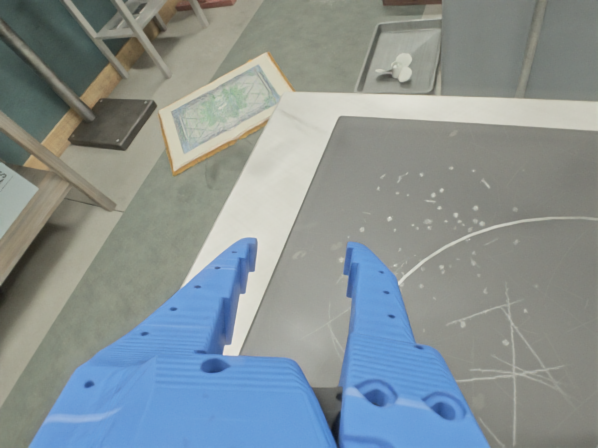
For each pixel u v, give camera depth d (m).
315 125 0.353
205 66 2.120
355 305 0.094
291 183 0.323
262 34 2.122
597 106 0.275
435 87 1.509
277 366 0.058
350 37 1.859
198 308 0.087
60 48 1.987
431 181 0.248
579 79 1.063
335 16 2.000
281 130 0.363
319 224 0.257
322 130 0.347
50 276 1.590
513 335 0.187
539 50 1.036
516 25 1.001
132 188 1.736
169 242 1.489
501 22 1.009
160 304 1.343
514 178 0.232
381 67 1.664
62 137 2.068
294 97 0.384
